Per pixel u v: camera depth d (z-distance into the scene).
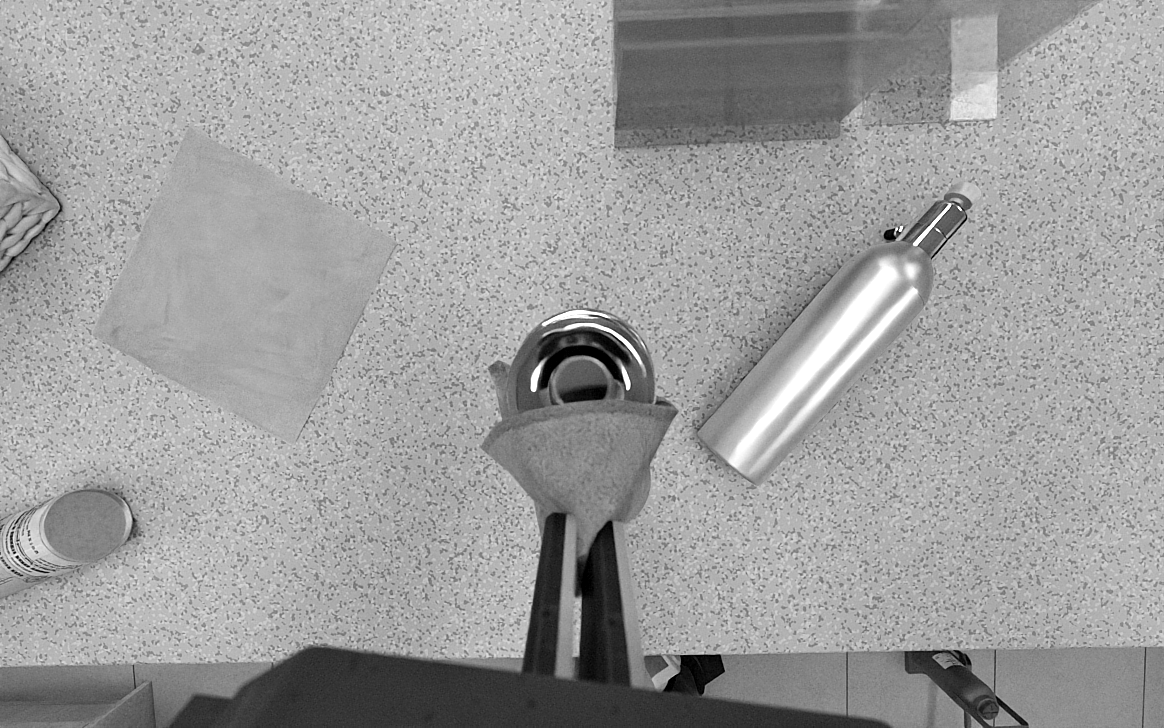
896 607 0.409
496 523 0.412
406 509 0.413
